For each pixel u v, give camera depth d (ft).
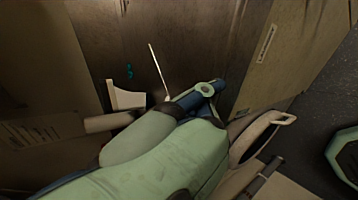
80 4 1.280
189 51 0.471
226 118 0.517
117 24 1.531
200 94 0.211
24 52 1.258
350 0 0.895
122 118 1.776
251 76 0.614
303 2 0.537
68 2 1.229
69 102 1.694
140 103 1.008
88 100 1.815
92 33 1.443
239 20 0.280
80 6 1.287
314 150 2.265
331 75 1.878
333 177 2.137
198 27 0.401
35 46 1.278
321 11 0.697
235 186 2.278
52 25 1.272
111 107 0.892
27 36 1.218
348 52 1.700
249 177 2.482
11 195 1.878
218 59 0.335
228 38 0.296
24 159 1.734
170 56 0.608
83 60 1.553
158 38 0.674
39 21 1.213
